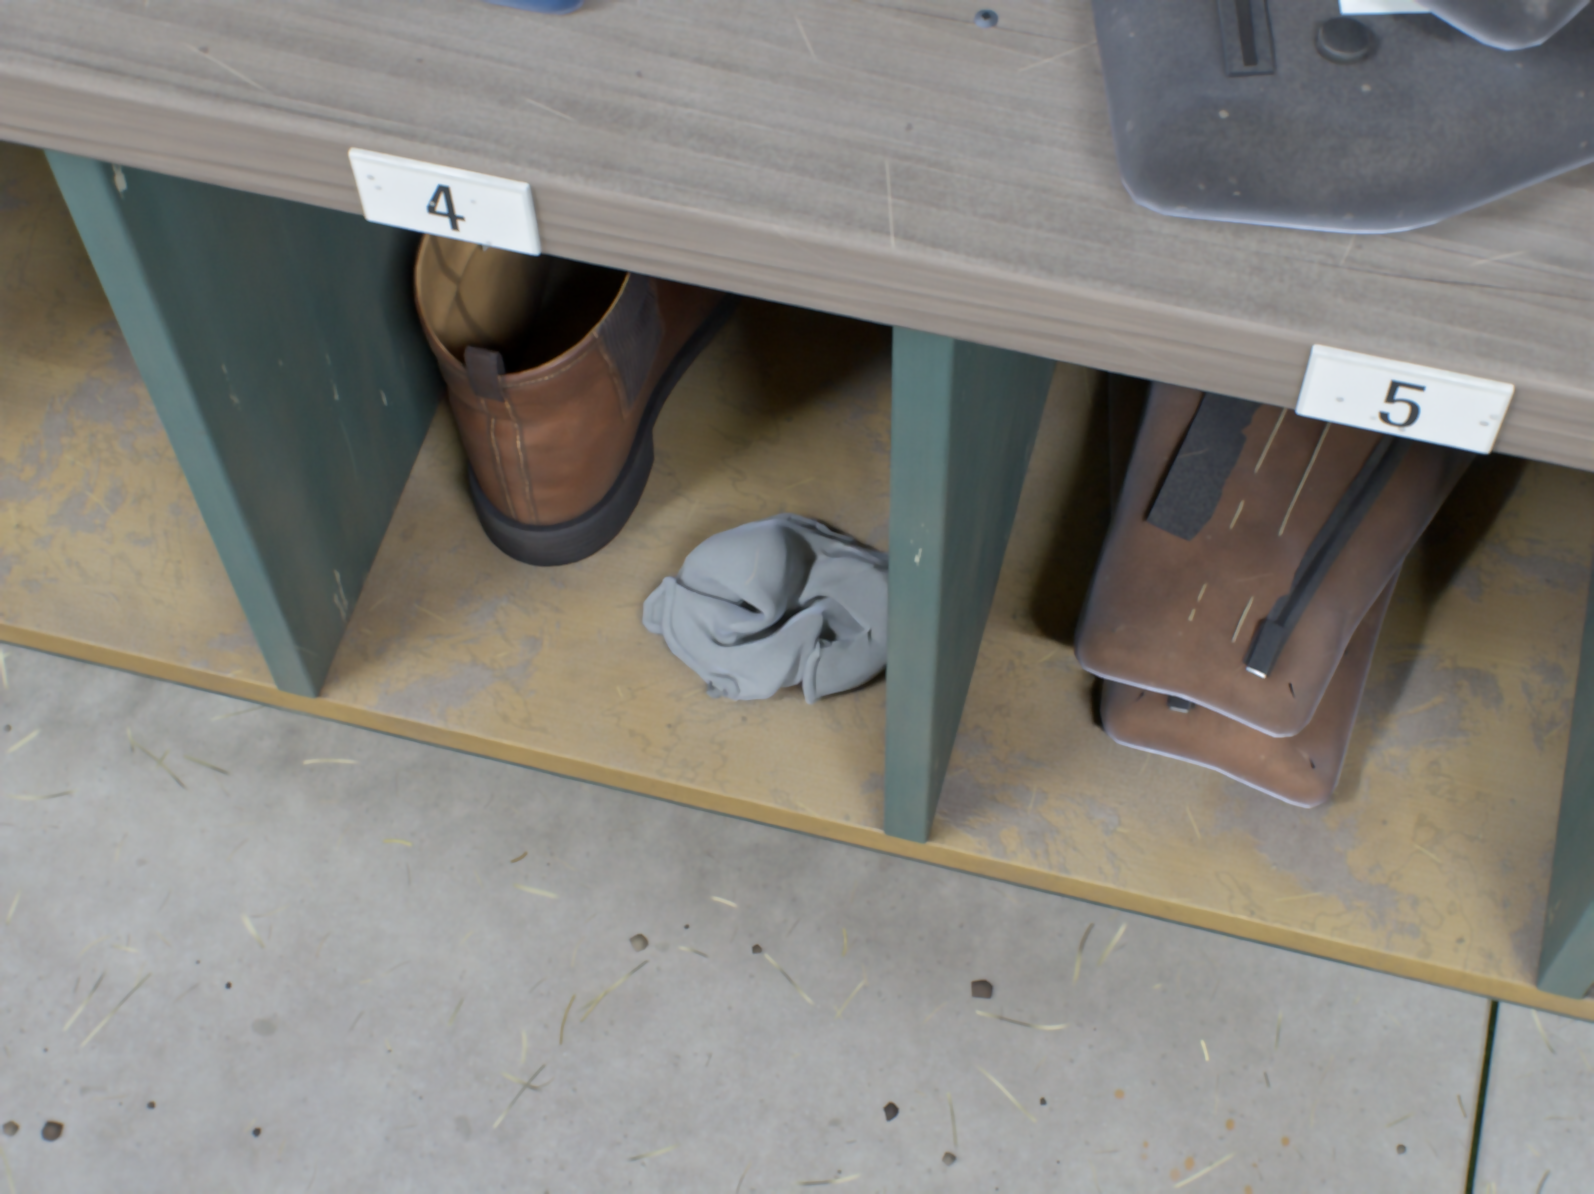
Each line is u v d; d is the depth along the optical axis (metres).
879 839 0.984
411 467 1.062
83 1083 1.012
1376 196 0.603
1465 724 0.998
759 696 1.000
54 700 1.101
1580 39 0.620
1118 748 0.994
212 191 0.800
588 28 0.667
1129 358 0.641
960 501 0.799
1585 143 0.617
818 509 1.053
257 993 1.031
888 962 1.033
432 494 1.059
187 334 0.806
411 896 1.051
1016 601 1.029
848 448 1.068
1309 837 0.974
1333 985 1.026
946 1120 0.999
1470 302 0.618
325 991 1.031
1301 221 0.615
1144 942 1.036
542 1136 0.998
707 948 1.038
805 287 0.652
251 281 0.848
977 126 0.648
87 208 0.740
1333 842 0.973
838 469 1.063
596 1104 1.005
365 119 0.652
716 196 0.638
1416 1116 0.997
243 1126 1.002
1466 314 0.616
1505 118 0.604
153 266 0.770
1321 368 0.619
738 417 1.077
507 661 1.018
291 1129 1.001
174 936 1.044
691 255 0.653
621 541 1.046
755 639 1.015
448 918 1.046
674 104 0.653
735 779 0.990
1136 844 0.973
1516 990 0.948
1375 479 0.979
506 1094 1.007
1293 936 0.959
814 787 0.988
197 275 0.803
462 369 0.921
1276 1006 1.021
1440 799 0.981
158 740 1.090
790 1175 0.989
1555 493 1.051
